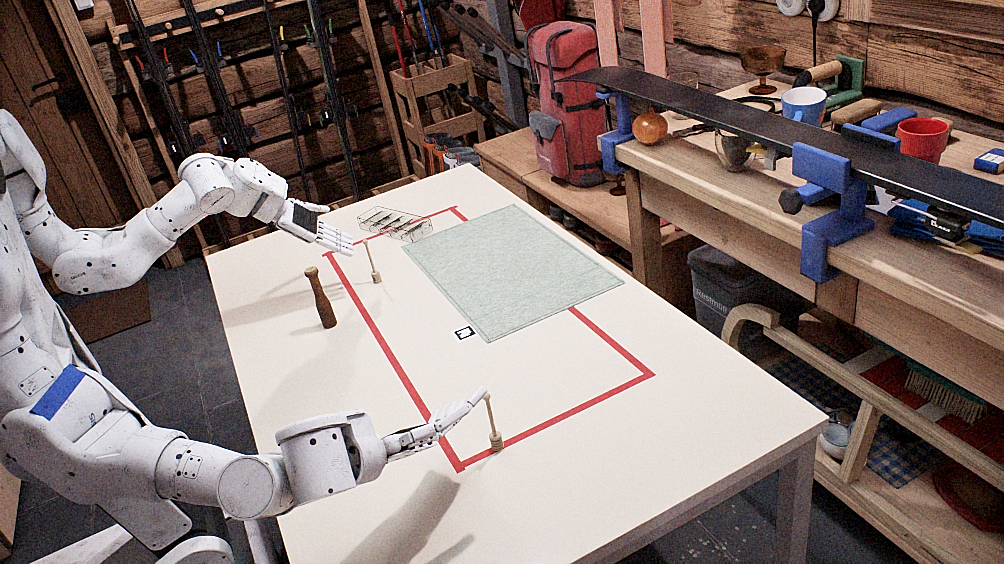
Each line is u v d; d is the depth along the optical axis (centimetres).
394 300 158.6
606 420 116.3
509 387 127.3
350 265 175.9
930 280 108.1
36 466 88.0
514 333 140.6
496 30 300.1
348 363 141.6
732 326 178.4
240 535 164.5
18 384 87.7
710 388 118.3
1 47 307.7
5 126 118.5
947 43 145.4
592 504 102.5
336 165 382.2
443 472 112.7
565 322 140.8
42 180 126.4
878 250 117.2
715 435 109.4
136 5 311.8
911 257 114.0
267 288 173.3
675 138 170.0
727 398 115.6
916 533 141.9
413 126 372.3
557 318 142.4
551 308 145.2
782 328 167.7
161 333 310.8
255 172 144.6
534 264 160.8
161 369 286.7
